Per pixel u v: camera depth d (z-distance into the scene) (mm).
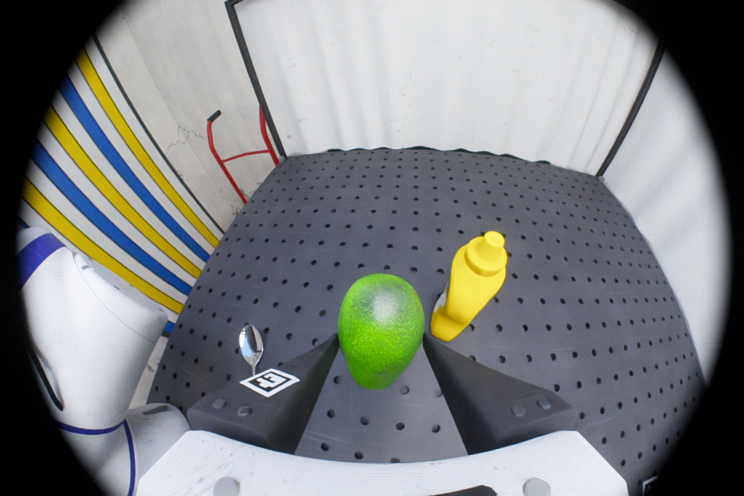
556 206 436
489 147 606
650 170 292
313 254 417
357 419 237
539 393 50
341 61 453
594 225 385
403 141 638
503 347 270
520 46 312
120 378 112
